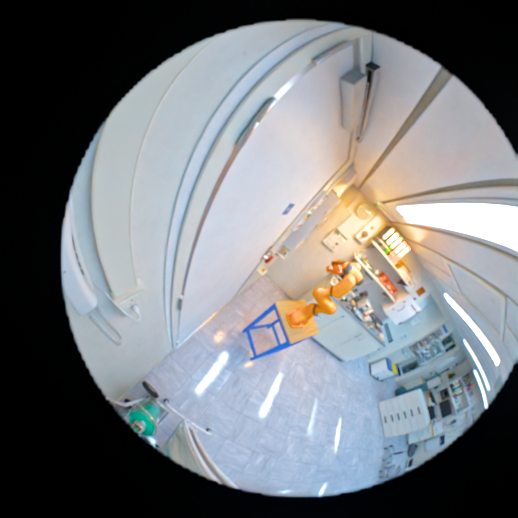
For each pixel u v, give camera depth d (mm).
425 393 1850
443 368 2090
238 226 480
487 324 482
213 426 580
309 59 101
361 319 1759
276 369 1411
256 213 517
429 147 295
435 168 350
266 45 54
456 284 849
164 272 290
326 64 127
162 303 364
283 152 334
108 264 108
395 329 2806
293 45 65
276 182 446
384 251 1585
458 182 288
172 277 333
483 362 637
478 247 368
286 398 1187
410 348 2125
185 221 242
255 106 152
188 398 649
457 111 96
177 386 662
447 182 343
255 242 784
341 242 1938
